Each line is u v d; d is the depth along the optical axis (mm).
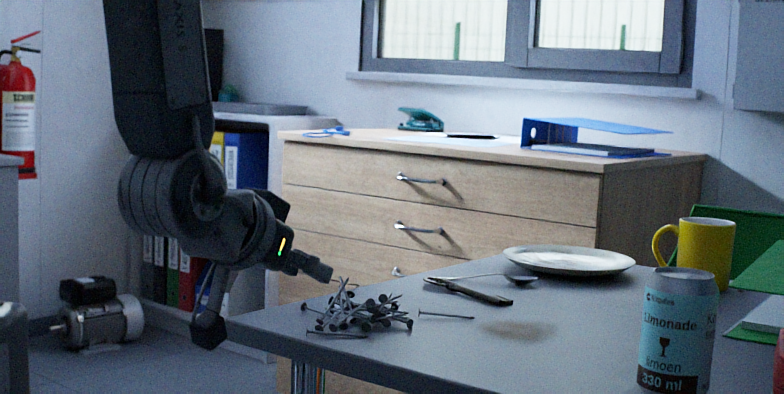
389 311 1067
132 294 3750
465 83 3084
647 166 2280
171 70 699
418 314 1097
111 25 698
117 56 702
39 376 2998
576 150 2331
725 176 2626
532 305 1179
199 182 716
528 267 1357
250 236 793
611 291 1281
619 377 895
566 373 902
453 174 2327
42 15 3320
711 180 2651
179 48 705
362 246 2515
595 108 2853
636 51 2755
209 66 3727
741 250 1758
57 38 3384
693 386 808
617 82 2819
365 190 2496
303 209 2633
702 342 805
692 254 1297
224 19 3788
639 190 2287
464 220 2317
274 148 3216
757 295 1290
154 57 686
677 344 804
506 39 3037
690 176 2580
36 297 3432
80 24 3458
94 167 3587
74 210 3533
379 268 2486
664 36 2697
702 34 2636
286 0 3578
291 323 1039
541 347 990
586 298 1231
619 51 2786
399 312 1067
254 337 1016
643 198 2314
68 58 3434
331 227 2576
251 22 3697
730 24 2585
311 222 2619
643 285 1329
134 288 3756
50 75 3379
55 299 3502
